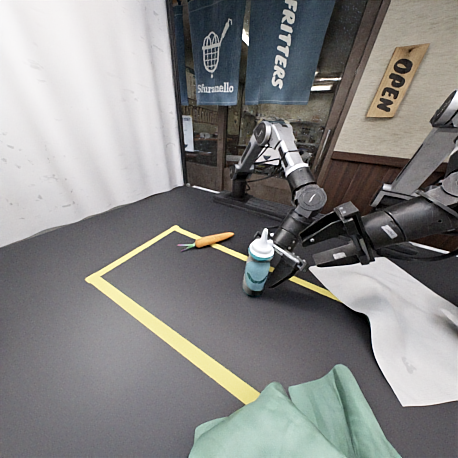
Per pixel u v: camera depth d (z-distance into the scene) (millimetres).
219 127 1240
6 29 357
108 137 584
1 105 375
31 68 398
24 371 227
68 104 477
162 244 493
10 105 385
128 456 174
